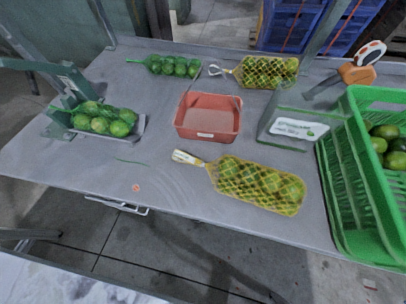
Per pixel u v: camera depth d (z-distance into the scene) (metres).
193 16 3.002
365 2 1.299
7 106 1.785
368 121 0.480
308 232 0.387
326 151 0.456
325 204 0.421
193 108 0.598
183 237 1.125
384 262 0.297
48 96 1.873
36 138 0.530
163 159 0.489
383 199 0.290
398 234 0.255
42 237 1.008
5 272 0.453
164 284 0.998
